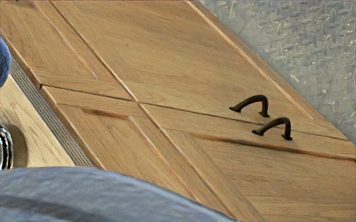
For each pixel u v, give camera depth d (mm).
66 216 64
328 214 1184
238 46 1714
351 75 1692
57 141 908
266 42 1858
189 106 1234
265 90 1564
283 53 1821
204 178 1038
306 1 1796
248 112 1366
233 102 1368
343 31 1720
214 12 1981
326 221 1157
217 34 1733
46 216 64
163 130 1100
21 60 1049
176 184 993
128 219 63
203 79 1411
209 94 1359
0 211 66
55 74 1061
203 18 1786
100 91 1094
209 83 1410
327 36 1746
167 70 1347
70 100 1017
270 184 1161
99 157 927
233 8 1941
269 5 1866
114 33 1361
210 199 992
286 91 1614
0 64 154
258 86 1561
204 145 1151
